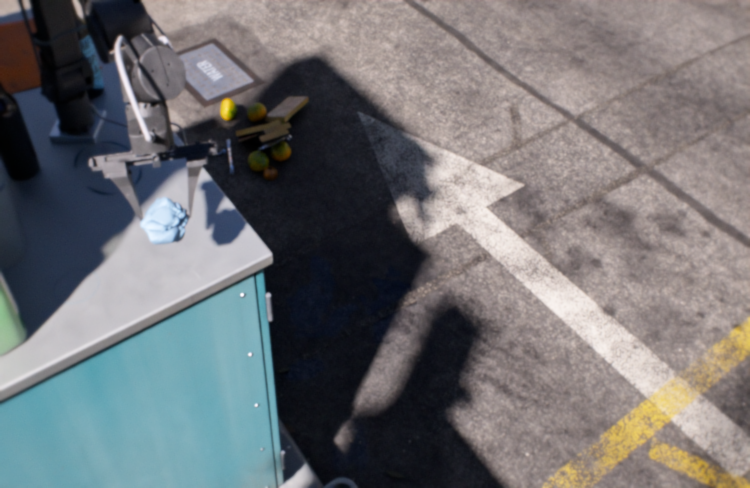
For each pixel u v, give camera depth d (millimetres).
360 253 2474
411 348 2207
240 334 1239
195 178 1007
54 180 1255
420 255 2476
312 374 2132
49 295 1081
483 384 2126
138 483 1301
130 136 895
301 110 3038
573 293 2381
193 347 1182
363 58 3324
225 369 1269
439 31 3505
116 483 1261
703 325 2307
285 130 2692
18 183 1247
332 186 2713
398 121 3006
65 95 1255
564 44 3452
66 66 1217
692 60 3371
